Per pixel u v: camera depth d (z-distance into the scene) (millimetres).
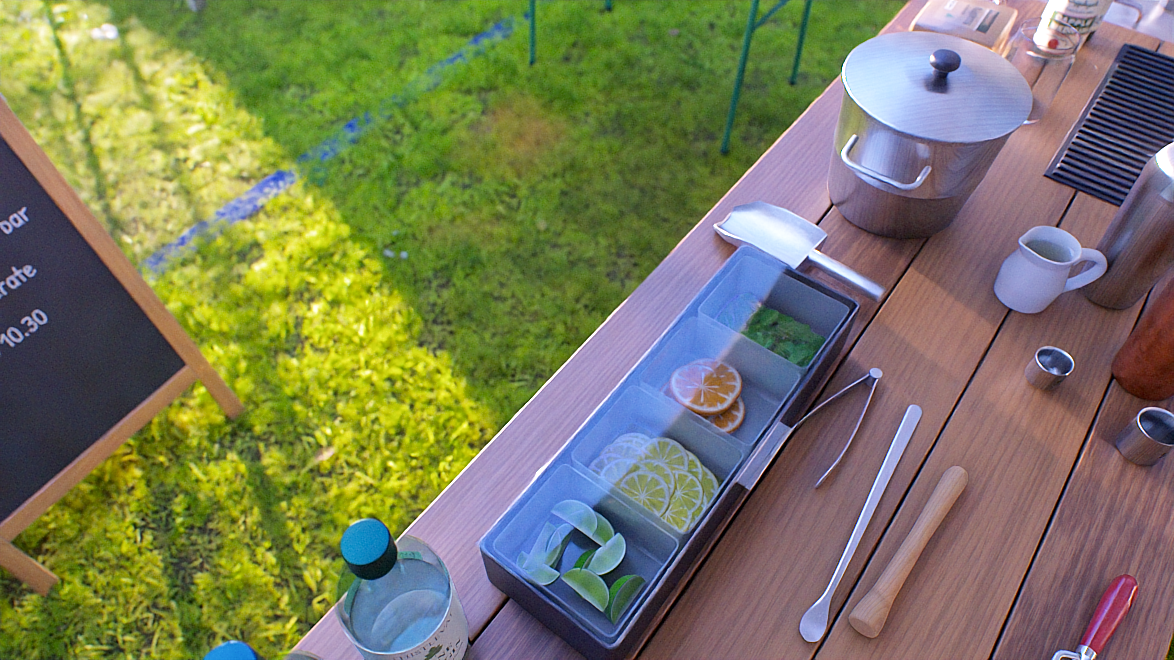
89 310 1602
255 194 2454
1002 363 904
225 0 3141
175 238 2347
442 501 801
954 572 756
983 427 853
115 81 2799
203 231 2357
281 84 2807
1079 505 797
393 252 2297
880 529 782
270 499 1833
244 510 1816
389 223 2383
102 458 1708
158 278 2247
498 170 2528
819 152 1127
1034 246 942
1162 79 1218
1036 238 925
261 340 2100
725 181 2475
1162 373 833
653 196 2454
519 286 2208
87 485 1839
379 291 2220
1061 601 739
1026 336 927
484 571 757
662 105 2719
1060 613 732
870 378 876
